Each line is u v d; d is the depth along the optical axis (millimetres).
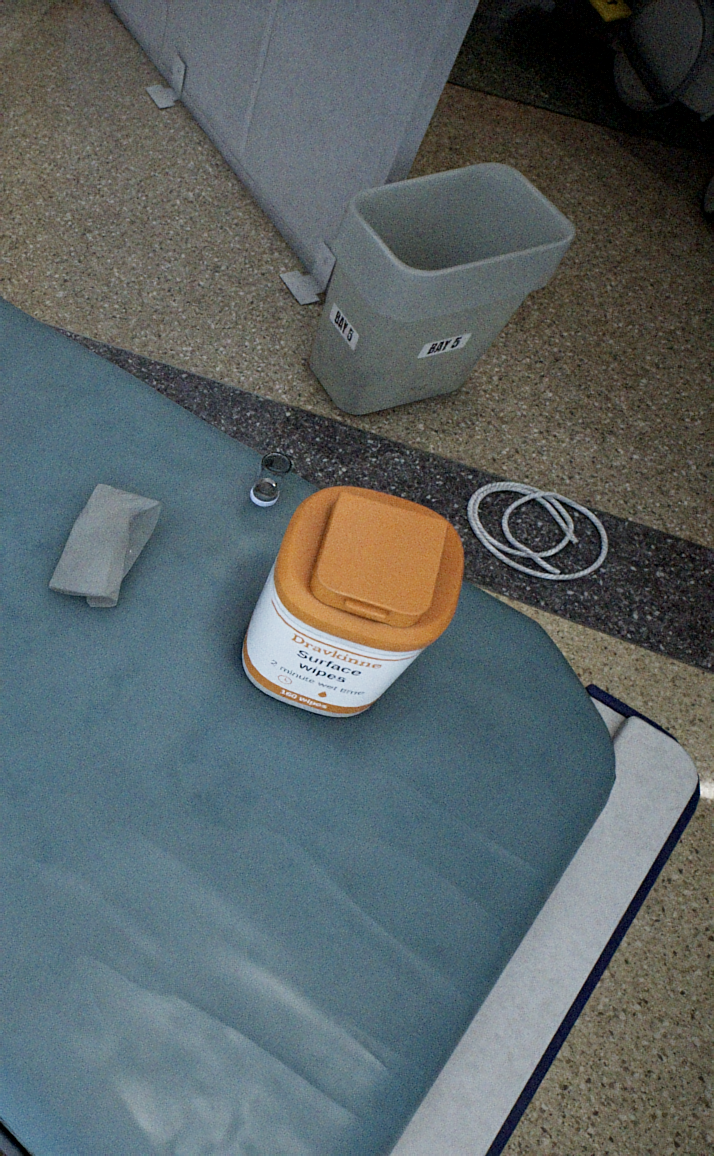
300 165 2031
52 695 738
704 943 1313
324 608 598
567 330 1981
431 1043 598
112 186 2302
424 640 591
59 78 2573
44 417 898
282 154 2089
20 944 637
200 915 644
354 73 1769
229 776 697
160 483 851
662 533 1691
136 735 718
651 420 1838
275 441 1840
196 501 838
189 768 701
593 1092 1218
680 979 1288
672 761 824
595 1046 1247
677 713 1502
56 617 777
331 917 640
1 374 931
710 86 2078
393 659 617
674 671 1542
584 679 1540
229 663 749
